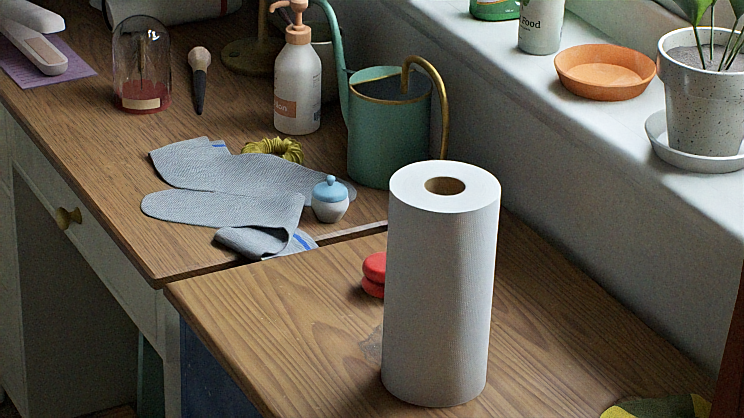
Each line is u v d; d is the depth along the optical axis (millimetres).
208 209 2256
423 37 2422
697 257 1976
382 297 2068
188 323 2042
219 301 2057
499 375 1946
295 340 1992
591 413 1891
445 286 1819
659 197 1947
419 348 1859
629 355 1989
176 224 2227
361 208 2278
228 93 2555
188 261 2151
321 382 1923
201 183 2314
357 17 2582
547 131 2195
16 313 2782
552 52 2211
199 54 2598
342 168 2370
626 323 2045
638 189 2027
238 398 1990
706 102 1916
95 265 2372
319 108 2450
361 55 2595
